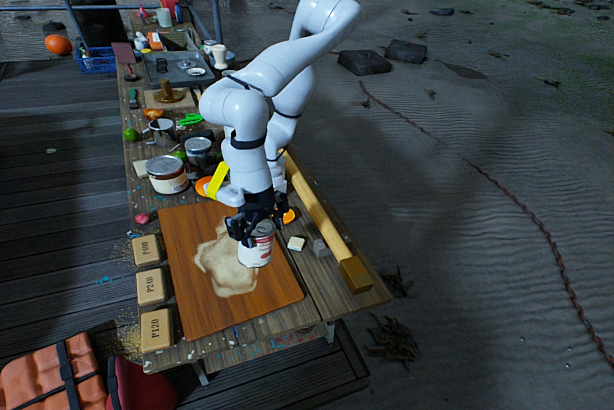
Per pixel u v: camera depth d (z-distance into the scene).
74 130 2.607
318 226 1.019
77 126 2.648
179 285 0.898
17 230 1.894
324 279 0.962
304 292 0.927
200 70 1.834
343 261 0.904
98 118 2.750
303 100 0.814
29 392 1.275
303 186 1.113
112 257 1.817
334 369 1.496
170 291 0.898
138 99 1.590
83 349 1.408
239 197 0.562
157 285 0.875
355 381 1.467
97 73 3.305
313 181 1.265
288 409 1.371
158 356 0.779
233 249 0.996
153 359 0.773
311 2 0.610
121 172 2.306
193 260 0.958
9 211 1.987
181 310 0.849
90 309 1.603
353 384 1.458
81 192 2.142
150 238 0.981
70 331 1.523
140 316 0.843
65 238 1.881
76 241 1.872
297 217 1.127
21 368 1.330
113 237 1.911
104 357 1.455
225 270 0.941
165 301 0.877
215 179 0.586
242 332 0.834
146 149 1.324
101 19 3.384
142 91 1.647
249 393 1.401
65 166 2.305
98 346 1.486
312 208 1.046
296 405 1.383
